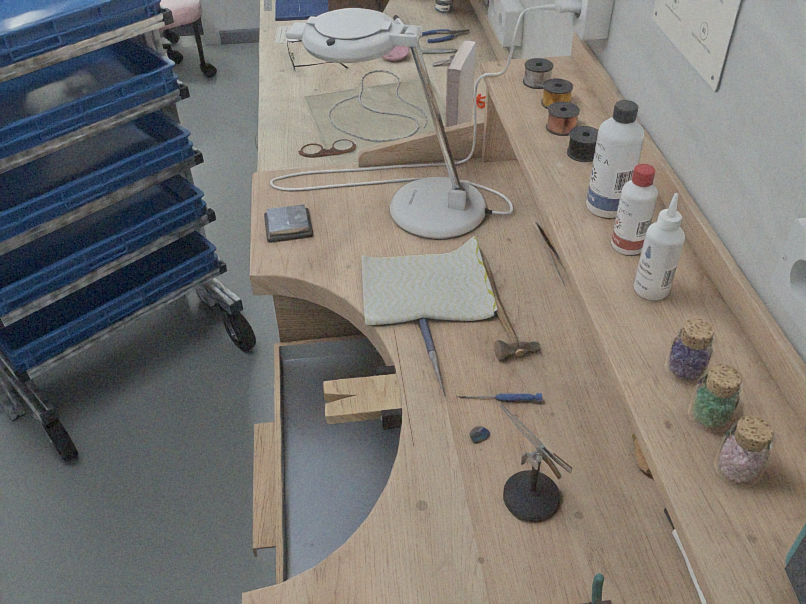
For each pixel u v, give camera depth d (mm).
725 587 677
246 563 1919
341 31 1173
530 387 1092
